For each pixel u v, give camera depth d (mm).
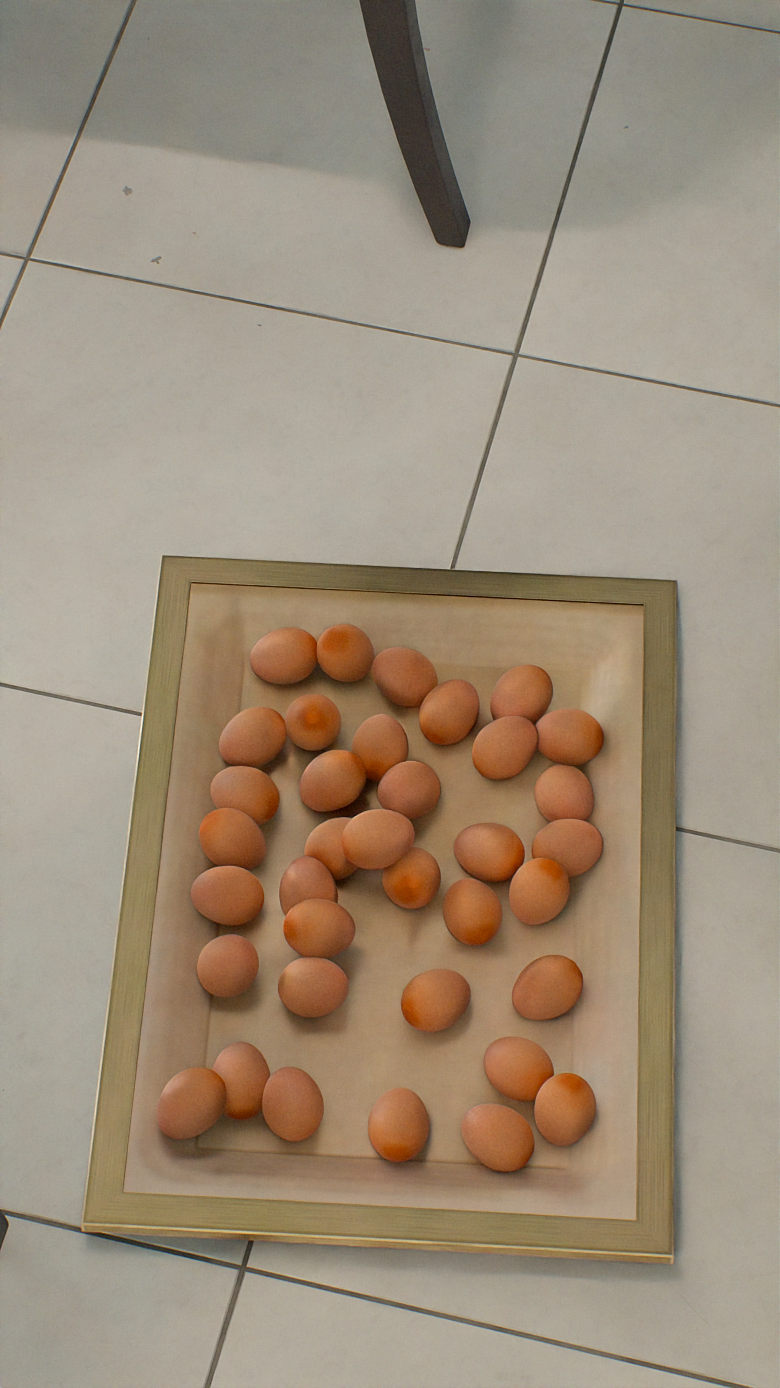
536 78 3147
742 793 2687
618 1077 2510
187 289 2995
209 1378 2399
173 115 3117
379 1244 2433
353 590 2765
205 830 2610
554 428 2904
